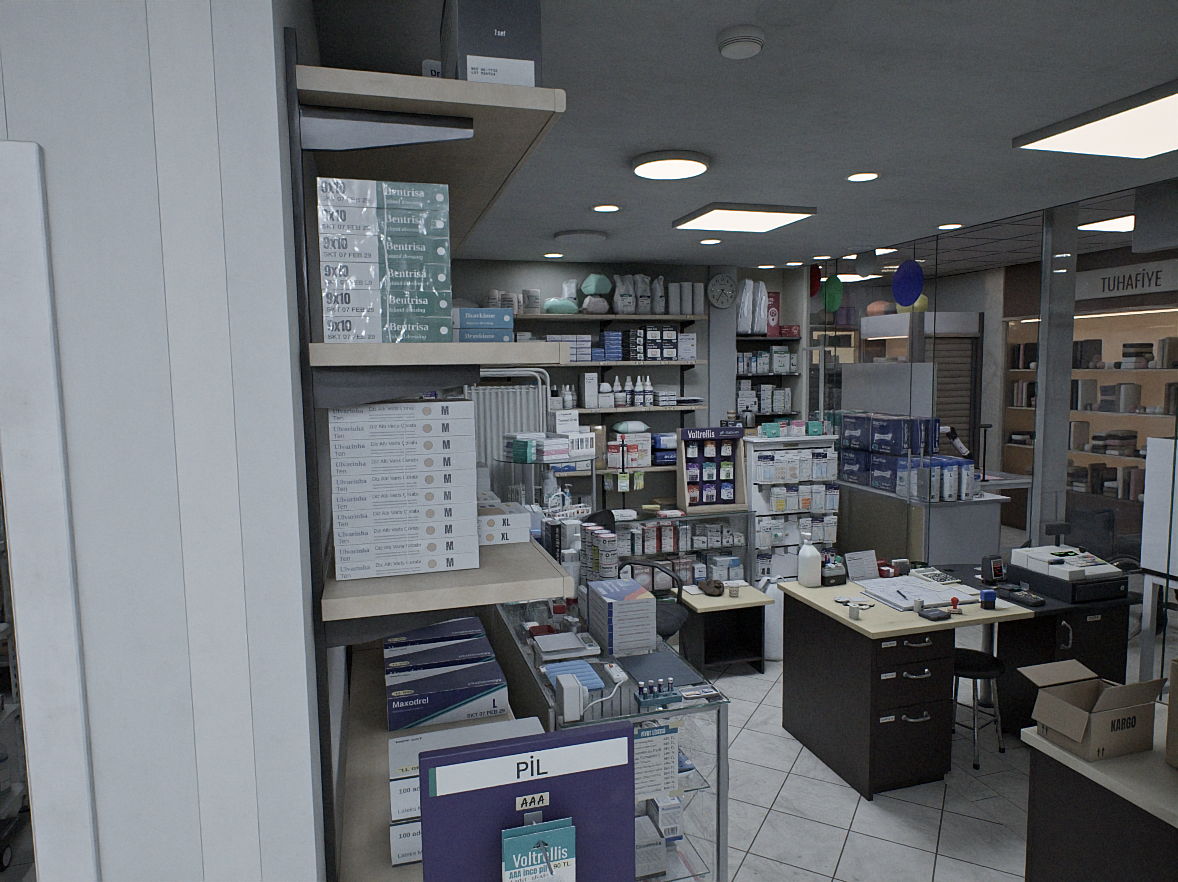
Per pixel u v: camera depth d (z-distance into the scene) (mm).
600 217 3897
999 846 2895
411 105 950
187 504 820
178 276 799
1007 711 3705
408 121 977
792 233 4452
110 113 769
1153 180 3257
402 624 1031
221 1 788
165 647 826
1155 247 3489
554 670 2345
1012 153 2804
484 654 1706
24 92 746
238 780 860
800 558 3779
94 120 765
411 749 1148
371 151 1147
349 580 1033
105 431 792
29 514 767
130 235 783
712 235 4482
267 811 872
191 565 827
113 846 829
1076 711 1813
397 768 1094
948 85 2106
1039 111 2336
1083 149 2640
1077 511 5095
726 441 5192
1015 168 3023
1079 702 1962
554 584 1033
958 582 3789
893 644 3170
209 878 860
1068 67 1989
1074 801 1819
